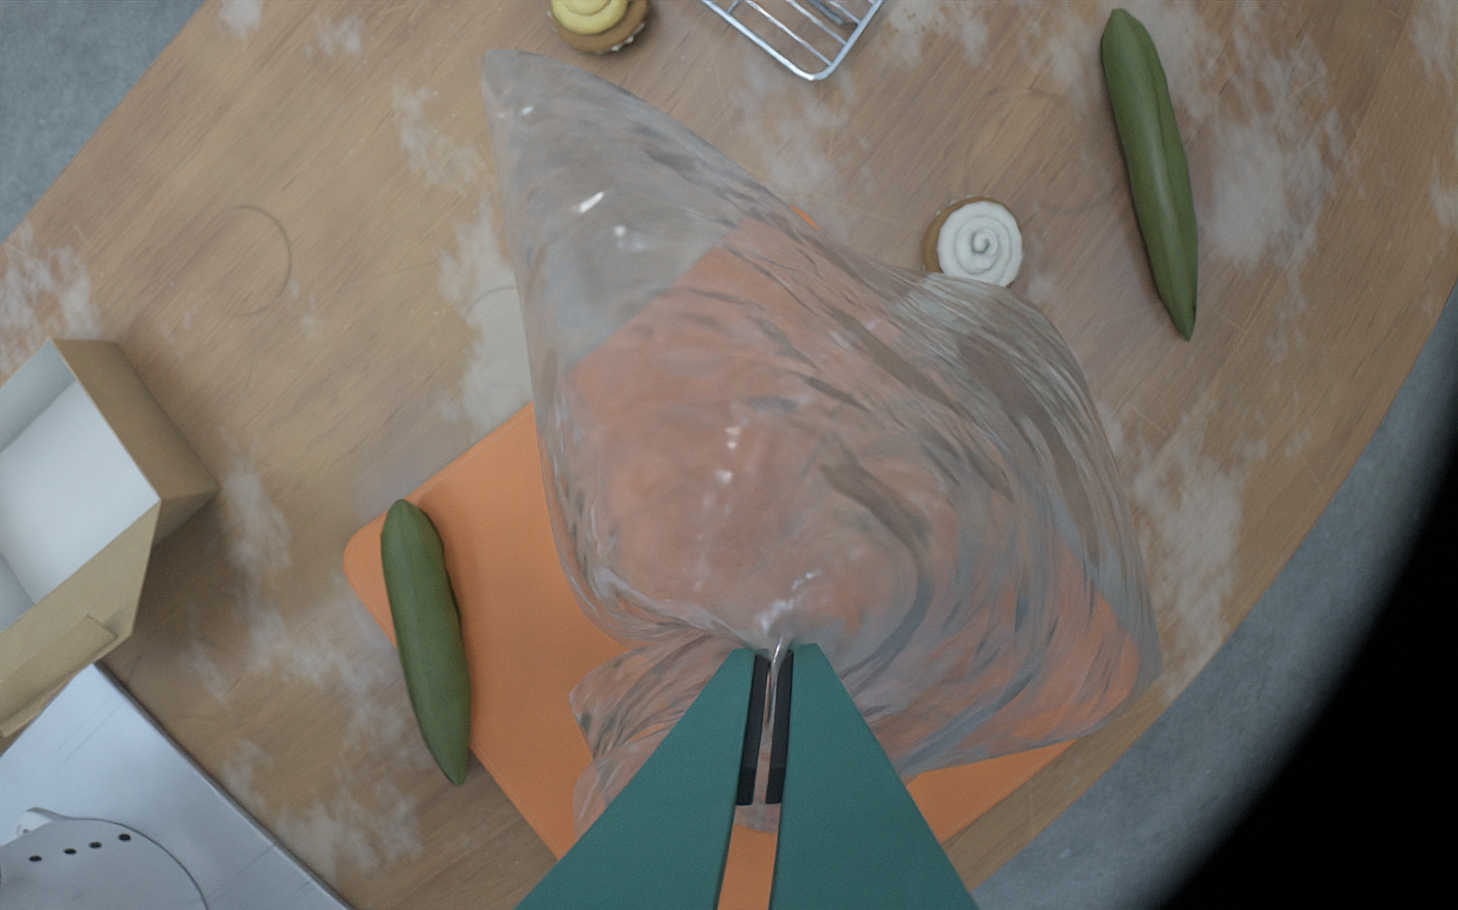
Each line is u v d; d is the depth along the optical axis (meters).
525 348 0.588
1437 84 0.361
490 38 0.644
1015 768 0.389
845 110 0.544
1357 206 0.380
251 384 0.651
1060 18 0.498
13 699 0.476
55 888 0.508
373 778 0.547
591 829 0.089
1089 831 0.871
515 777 0.512
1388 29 0.387
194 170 0.706
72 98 1.896
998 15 0.515
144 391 0.673
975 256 0.445
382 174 0.651
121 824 0.591
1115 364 0.438
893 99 0.533
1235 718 0.818
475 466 0.578
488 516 0.567
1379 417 0.338
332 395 0.628
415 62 0.661
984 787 0.393
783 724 0.105
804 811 0.082
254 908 0.538
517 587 0.548
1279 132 0.417
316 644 0.588
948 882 0.061
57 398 0.705
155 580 0.642
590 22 0.569
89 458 0.683
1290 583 0.846
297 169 0.676
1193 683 0.878
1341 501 0.839
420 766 0.539
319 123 0.677
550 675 0.524
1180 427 0.408
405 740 0.547
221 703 0.600
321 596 0.595
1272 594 0.858
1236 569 0.364
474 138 0.633
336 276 0.647
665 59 0.596
